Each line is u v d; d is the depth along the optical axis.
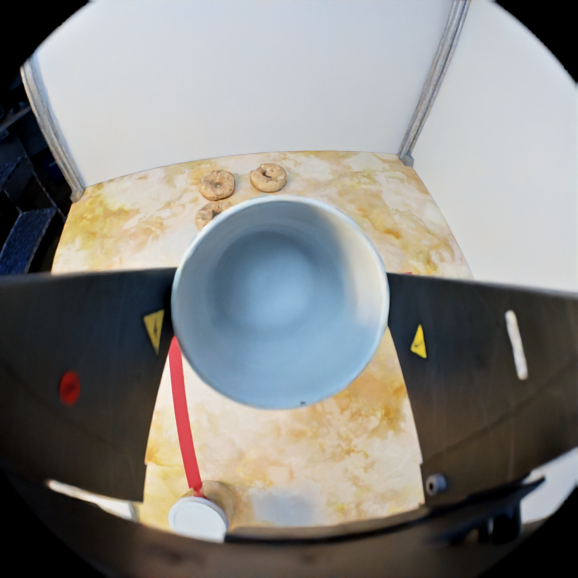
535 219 0.346
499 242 0.458
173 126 0.538
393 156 0.740
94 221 0.543
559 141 0.230
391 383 0.438
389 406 0.419
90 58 0.282
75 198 0.556
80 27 0.191
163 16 0.271
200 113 0.528
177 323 0.087
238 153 0.668
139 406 0.060
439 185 0.627
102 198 0.578
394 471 0.363
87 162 0.529
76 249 0.503
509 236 0.426
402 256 0.563
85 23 0.190
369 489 0.348
